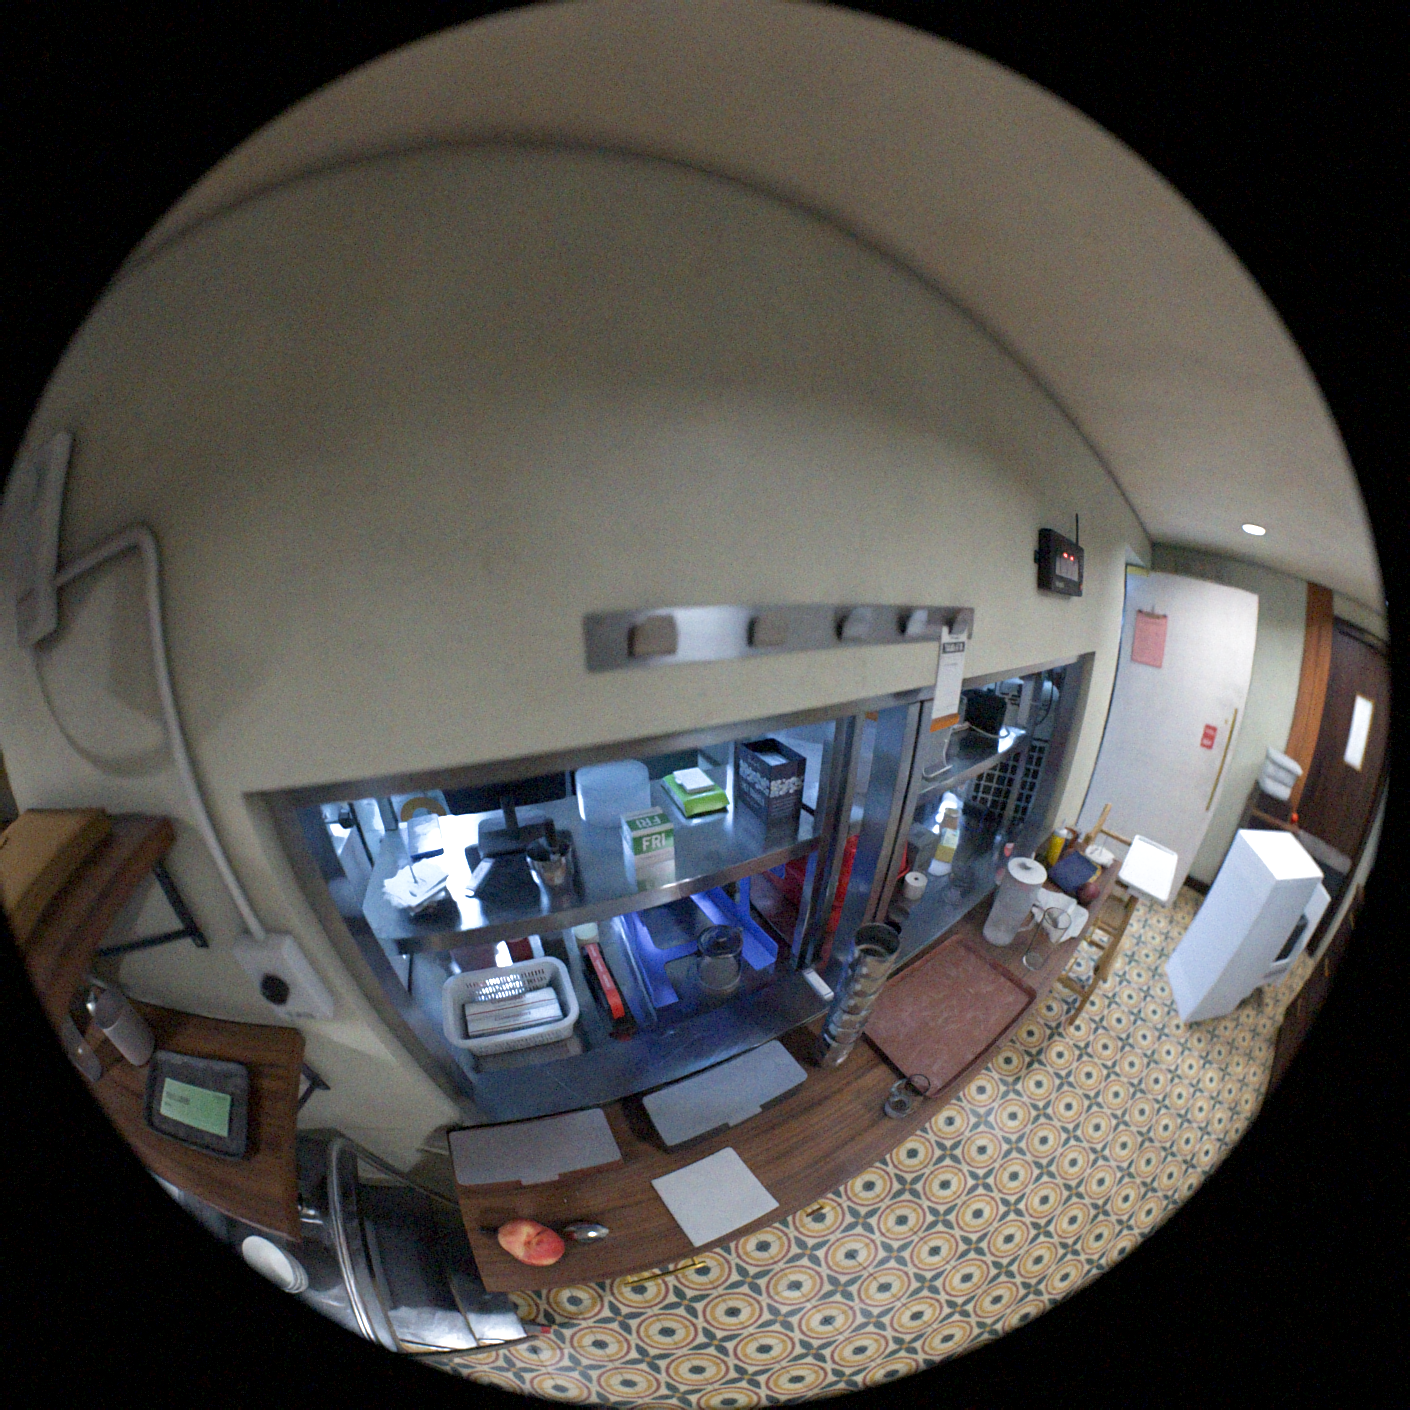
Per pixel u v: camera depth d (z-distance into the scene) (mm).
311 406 202
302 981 265
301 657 255
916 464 461
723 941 889
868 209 270
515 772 395
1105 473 877
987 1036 569
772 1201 344
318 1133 314
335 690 274
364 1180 376
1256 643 905
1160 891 801
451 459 270
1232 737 990
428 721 314
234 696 230
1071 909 815
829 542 431
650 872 709
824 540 428
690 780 949
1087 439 753
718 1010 760
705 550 377
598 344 285
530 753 357
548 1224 290
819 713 536
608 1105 544
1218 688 1084
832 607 451
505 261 224
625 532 343
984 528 555
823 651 463
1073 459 712
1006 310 391
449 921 557
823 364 372
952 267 339
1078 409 617
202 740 218
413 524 272
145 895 178
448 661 310
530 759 398
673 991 879
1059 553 647
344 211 121
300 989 264
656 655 378
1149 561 1573
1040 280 272
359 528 253
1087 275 198
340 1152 258
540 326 261
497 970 807
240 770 242
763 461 376
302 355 179
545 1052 693
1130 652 1666
